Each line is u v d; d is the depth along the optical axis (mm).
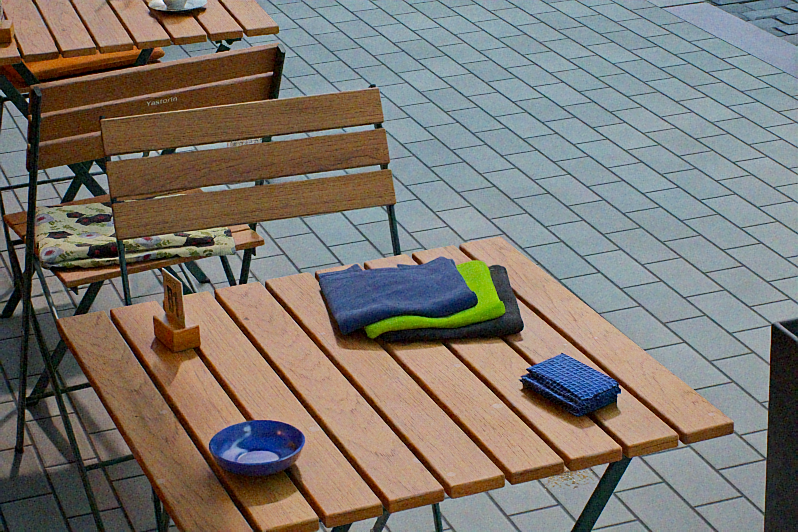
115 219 2871
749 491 3425
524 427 2121
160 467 2067
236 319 2420
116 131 2883
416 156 5095
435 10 6394
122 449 3658
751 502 3389
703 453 3558
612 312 4144
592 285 4280
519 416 2161
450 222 4656
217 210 2904
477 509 3403
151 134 2893
